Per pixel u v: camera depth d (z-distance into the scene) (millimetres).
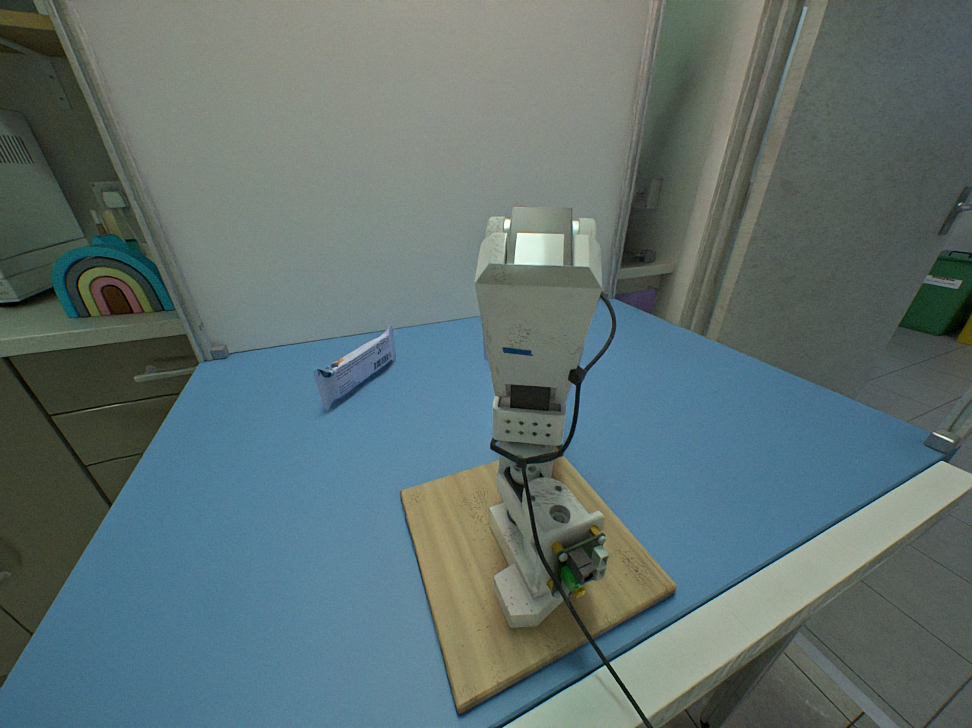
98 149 876
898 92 892
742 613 252
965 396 384
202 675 218
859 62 817
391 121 555
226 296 567
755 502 334
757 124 835
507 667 214
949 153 1054
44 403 627
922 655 929
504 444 286
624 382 525
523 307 160
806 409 466
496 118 613
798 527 310
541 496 235
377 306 670
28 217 735
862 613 1017
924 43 852
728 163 867
